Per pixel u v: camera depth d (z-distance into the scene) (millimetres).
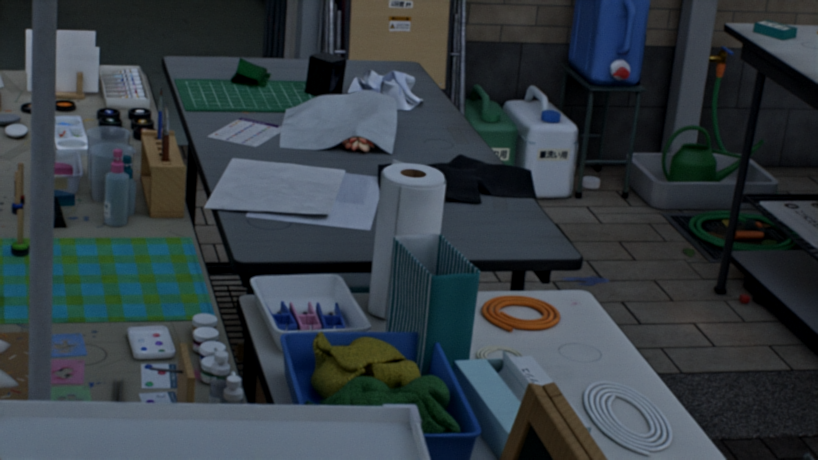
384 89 3477
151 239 2809
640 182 5376
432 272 2518
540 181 5257
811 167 5847
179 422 1405
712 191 5302
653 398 2412
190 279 2665
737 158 5599
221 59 3739
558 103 5532
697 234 5078
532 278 4664
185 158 5363
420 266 2374
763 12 5589
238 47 6661
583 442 1933
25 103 3415
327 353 2323
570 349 2545
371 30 5059
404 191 2504
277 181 3012
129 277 2651
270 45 6342
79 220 2864
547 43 5446
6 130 3234
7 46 6383
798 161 5827
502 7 5366
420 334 2391
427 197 2510
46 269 1763
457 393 2242
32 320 1783
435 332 2370
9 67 6126
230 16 7115
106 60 6323
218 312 2559
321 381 2290
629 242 4996
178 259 2738
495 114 5178
